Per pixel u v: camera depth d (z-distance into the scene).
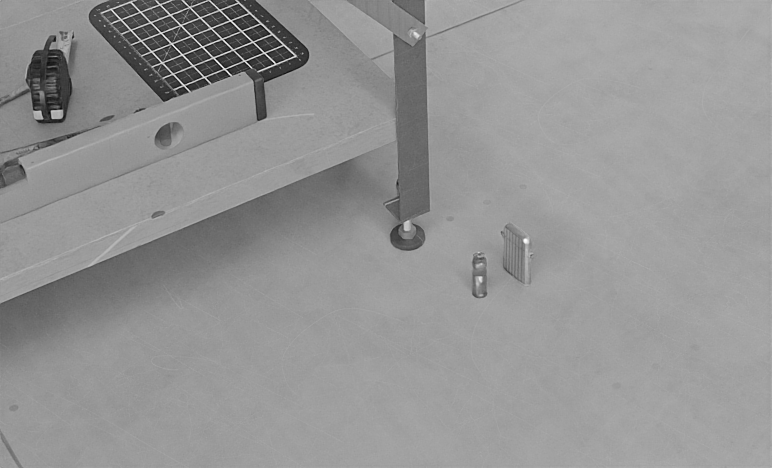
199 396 1.957
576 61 2.377
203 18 2.173
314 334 2.019
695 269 2.060
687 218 2.127
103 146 1.925
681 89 2.317
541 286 2.054
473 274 2.032
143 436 1.918
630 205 2.151
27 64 2.128
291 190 2.213
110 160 1.938
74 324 2.056
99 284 2.105
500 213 2.155
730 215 2.126
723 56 2.365
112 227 1.893
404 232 2.115
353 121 2.004
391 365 1.974
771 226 2.107
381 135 2.006
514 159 2.231
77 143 1.917
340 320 2.033
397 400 1.934
